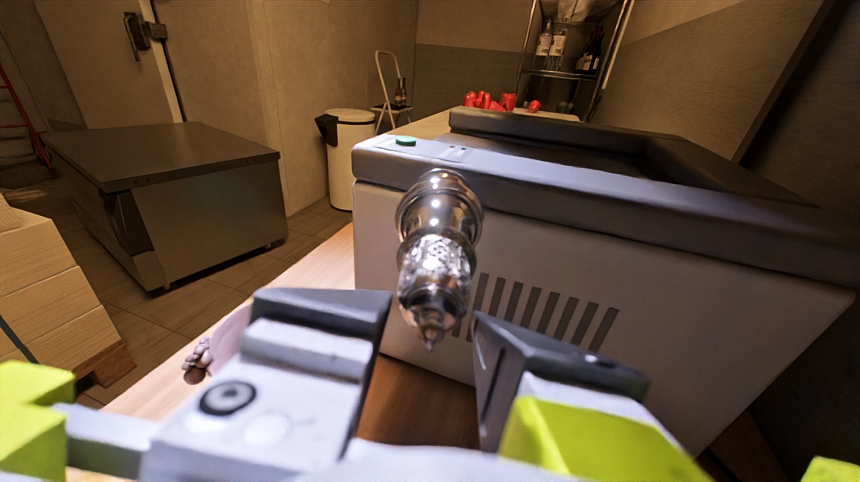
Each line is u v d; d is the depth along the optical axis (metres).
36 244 0.833
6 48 2.382
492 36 3.233
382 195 0.261
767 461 0.297
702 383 0.238
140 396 0.298
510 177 0.221
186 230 1.404
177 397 0.300
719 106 0.563
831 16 0.358
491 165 0.233
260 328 0.059
